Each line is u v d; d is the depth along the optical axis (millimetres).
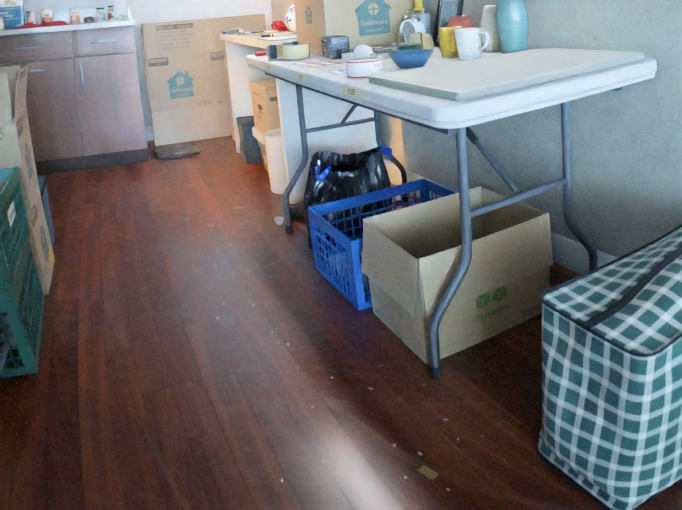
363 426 1022
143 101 3776
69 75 2999
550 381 839
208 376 1197
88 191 2661
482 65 1381
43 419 933
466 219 1244
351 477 863
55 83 2953
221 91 3968
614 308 821
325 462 907
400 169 2437
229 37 3204
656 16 1365
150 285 1681
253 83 3018
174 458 885
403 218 1584
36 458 800
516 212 1571
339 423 1034
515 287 1388
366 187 1989
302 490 824
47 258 1667
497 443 938
